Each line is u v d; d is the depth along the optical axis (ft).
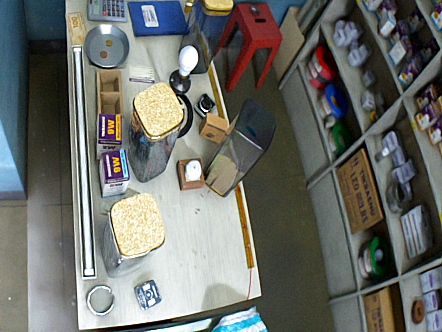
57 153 6.415
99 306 2.557
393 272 3.769
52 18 6.710
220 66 7.381
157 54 3.746
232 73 6.749
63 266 5.444
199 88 3.541
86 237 2.727
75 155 3.191
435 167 2.802
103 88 3.523
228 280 2.611
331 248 5.014
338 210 4.925
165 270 2.686
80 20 3.970
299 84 6.317
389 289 3.545
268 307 4.931
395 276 3.334
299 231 5.547
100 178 2.994
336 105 5.601
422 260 3.132
